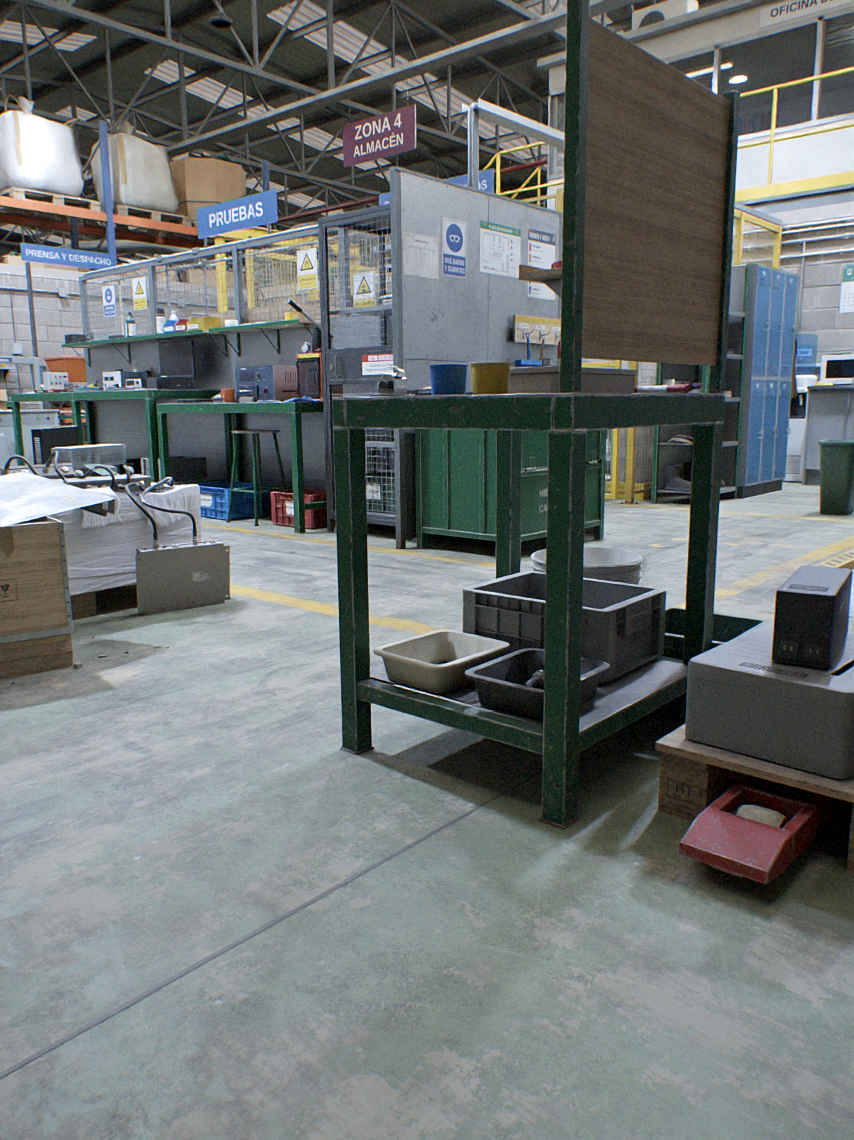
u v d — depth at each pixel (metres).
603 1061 1.067
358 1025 1.134
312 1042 1.104
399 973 1.236
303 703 2.357
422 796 1.792
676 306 1.773
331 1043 1.102
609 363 6.675
